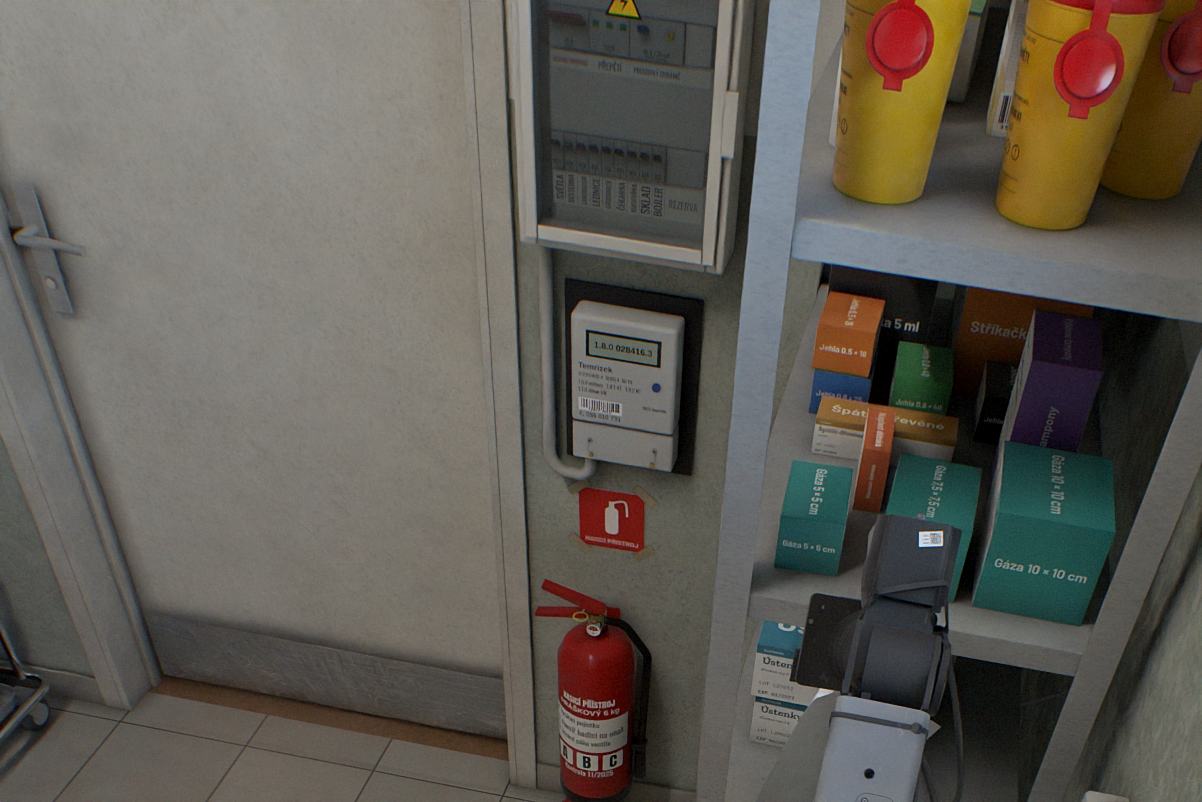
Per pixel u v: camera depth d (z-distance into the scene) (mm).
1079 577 1157
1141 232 974
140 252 2106
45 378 2265
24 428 2242
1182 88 934
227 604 2662
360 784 2656
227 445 2361
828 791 739
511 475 2118
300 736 2745
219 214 2030
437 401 2206
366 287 2074
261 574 2582
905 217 953
